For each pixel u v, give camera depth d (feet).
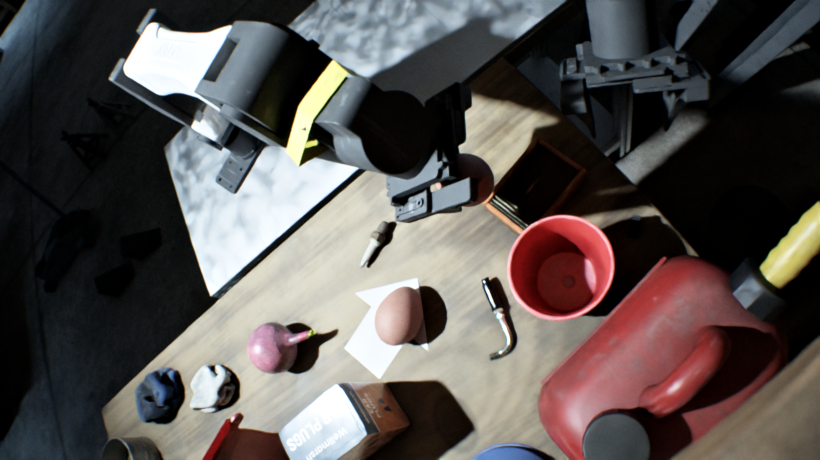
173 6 9.438
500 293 1.832
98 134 8.864
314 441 1.566
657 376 1.056
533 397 1.668
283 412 2.101
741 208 3.603
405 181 1.413
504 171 1.965
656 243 1.625
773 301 0.910
